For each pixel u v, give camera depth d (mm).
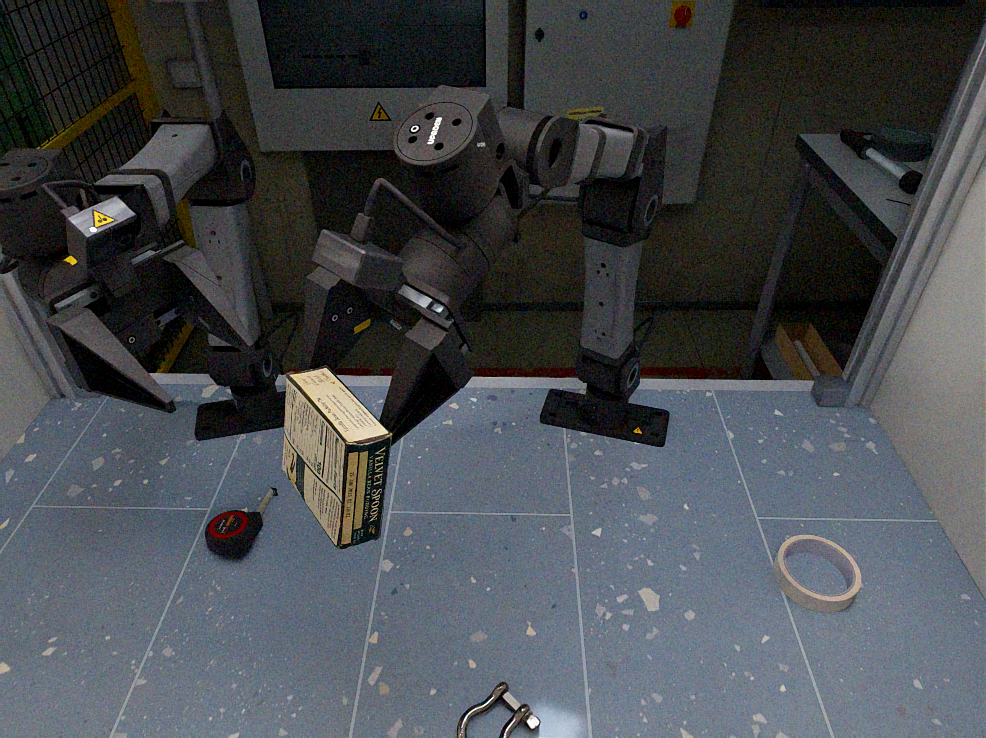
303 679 745
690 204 2612
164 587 836
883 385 1037
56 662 762
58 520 917
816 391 1083
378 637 782
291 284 2845
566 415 1053
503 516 916
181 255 573
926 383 931
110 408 1089
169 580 843
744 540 882
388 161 2421
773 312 2894
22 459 1004
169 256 572
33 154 560
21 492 955
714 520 908
